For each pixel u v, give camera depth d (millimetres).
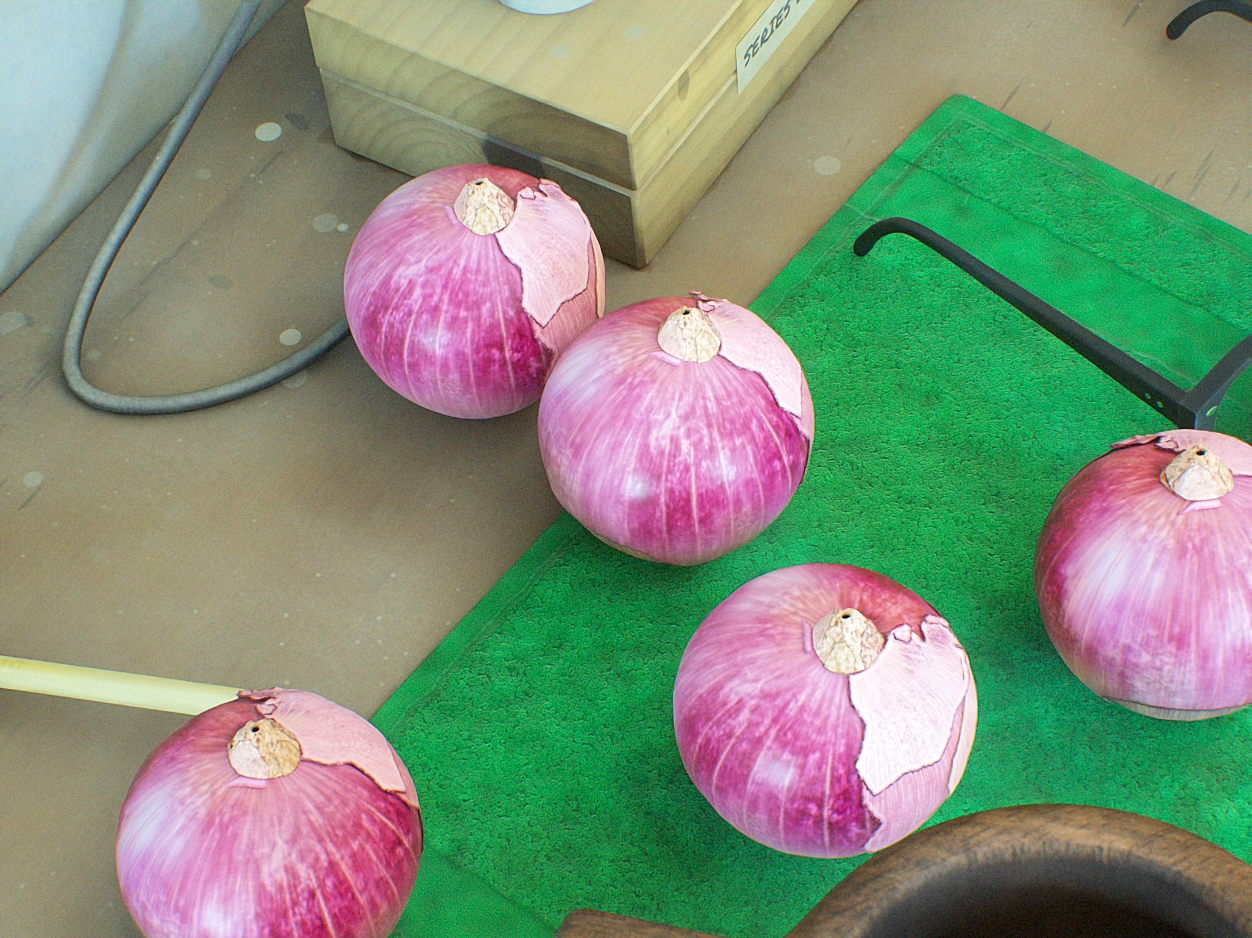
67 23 840
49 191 865
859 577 664
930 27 893
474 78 809
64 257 856
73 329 822
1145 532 660
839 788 638
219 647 756
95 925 702
